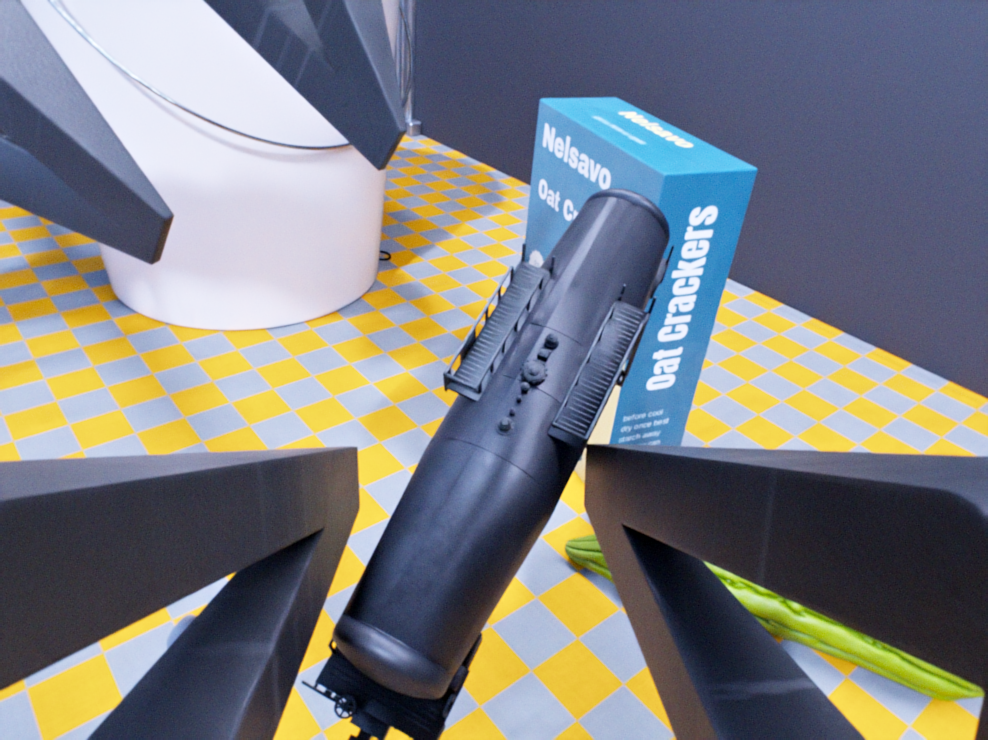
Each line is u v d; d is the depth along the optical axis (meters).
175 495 0.054
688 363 0.386
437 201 0.800
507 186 0.859
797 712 0.069
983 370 0.542
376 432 0.458
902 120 0.536
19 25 0.086
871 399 0.534
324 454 0.091
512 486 0.092
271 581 0.084
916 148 0.534
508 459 0.093
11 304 0.552
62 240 0.649
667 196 0.323
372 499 0.408
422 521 0.090
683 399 0.400
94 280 0.593
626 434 0.398
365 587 0.087
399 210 0.770
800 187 0.610
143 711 0.069
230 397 0.476
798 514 0.052
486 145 0.906
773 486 0.055
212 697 0.070
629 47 0.701
